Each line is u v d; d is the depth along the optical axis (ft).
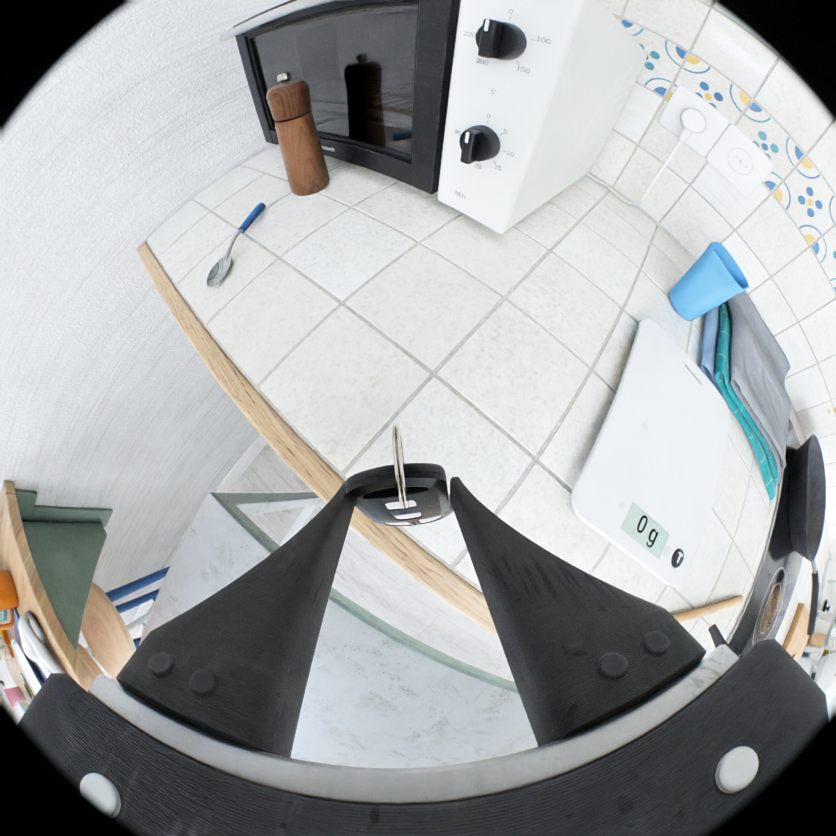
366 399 0.678
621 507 0.581
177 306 0.726
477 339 0.731
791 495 0.624
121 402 1.271
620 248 0.892
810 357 0.560
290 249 0.795
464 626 3.068
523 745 0.814
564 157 0.616
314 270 0.769
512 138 0.461
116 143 0.334
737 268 0.548
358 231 0.817
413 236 0.818
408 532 0.612
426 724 0.868
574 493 0.590
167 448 1.937
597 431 0.688
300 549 0.188
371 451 0.649
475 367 0.711
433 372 0.706
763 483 0.674
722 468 0.682
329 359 0.698
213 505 1.090
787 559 0.553
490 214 0.721
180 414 1.895
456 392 0.696
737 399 0.696
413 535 0.609
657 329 0.724
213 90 0.491
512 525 0.622
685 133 0.445
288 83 0.422
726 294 0.570
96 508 1.318
